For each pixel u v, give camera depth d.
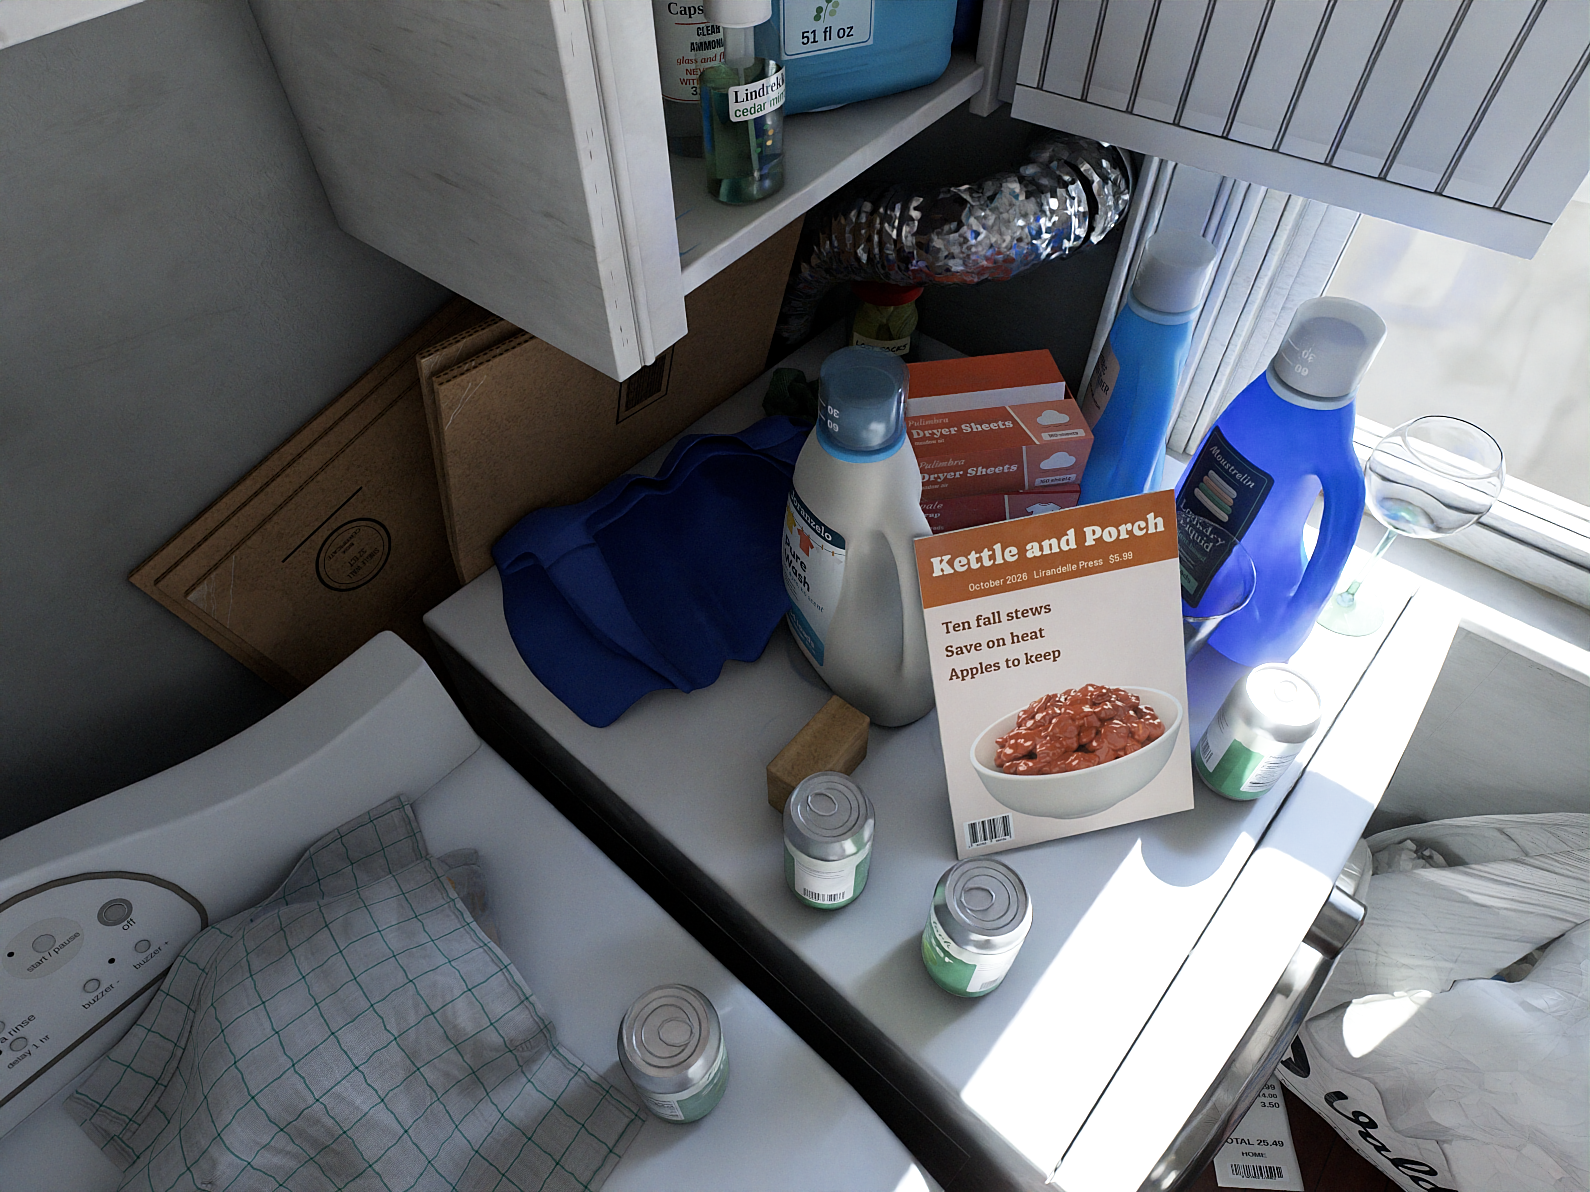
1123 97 0.844
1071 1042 0.700
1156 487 0.979
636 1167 0.669
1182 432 1.143
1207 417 1.115
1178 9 0.777
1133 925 0.753
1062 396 0.942
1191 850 0.791
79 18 0.349
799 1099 0.695
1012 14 0.874
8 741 0.804
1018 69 0.878
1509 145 0.718
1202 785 0.827
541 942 0.766
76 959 0.689
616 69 0.553
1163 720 0.772
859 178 1.206
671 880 0.888
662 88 0.758
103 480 0.764
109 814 0.710
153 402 0.765
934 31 0.826
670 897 0.933
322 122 0.723
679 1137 0.681
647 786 0.830
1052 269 1.116
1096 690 0.758
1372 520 1.093
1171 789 0.790
